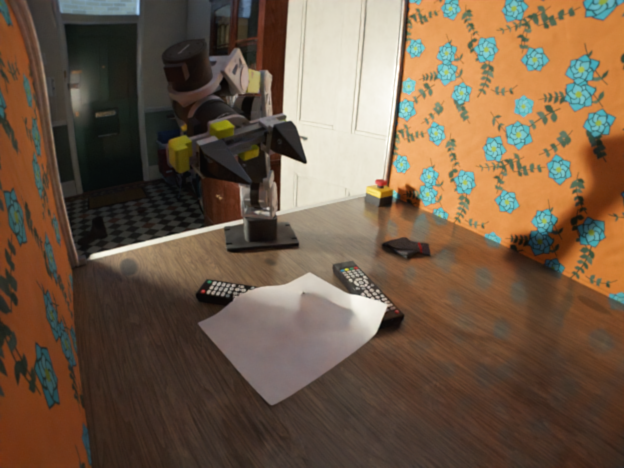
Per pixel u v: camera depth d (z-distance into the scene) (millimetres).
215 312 579
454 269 763
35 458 192
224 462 326
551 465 317
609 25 547
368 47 1279
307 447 357
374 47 1262
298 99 1605
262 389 434
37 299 307
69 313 478
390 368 484
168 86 371
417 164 1094
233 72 421
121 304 566
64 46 2776
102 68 3146
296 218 980
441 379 462
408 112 1071
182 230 2821
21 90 385
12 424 178
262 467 326
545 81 686
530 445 343
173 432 352
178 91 362
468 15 796
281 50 1725
